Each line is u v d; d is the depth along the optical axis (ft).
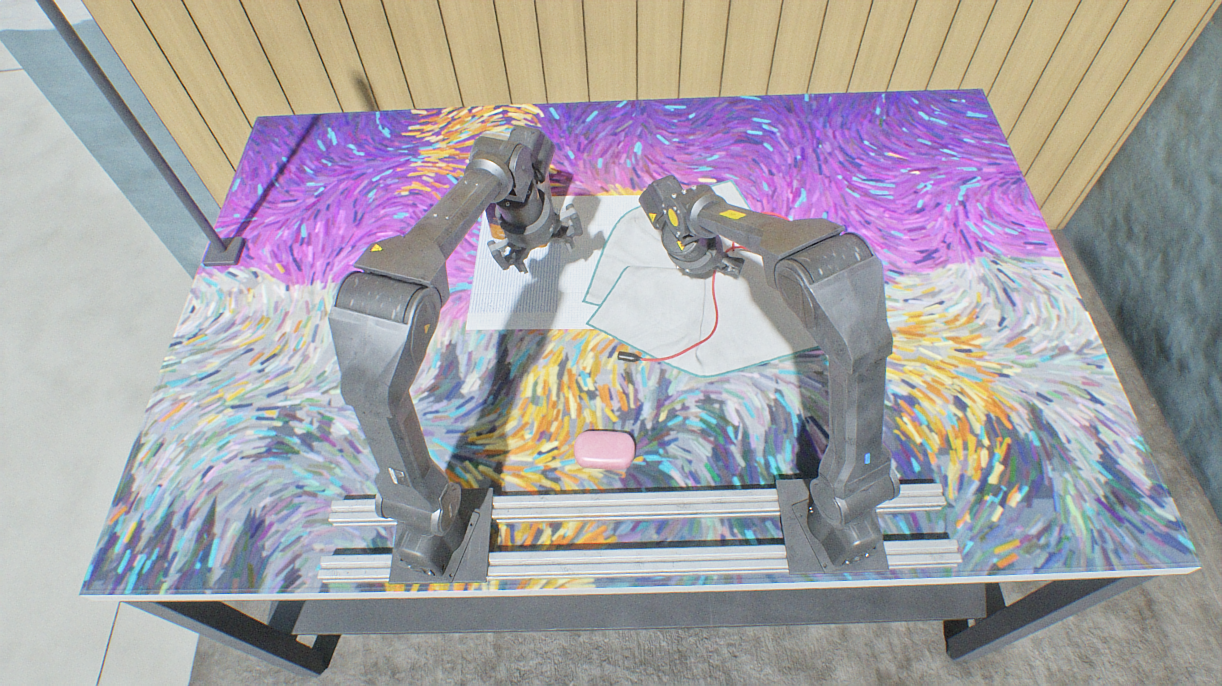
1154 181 6.103
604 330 3.846
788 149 4.570
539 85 5.532
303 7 4.865
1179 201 5.851
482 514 3.193
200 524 3.335
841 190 4.358
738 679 5.201
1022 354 3.679
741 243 2.659
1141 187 6.258
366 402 2.221
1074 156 6.552
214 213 6.401
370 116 4.899
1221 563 5.500
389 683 5.268
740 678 5.204
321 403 3.672
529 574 3.064
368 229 4.323
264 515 3.350
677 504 3.210
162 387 3.759
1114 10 5.292
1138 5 5.267
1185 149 5.743
